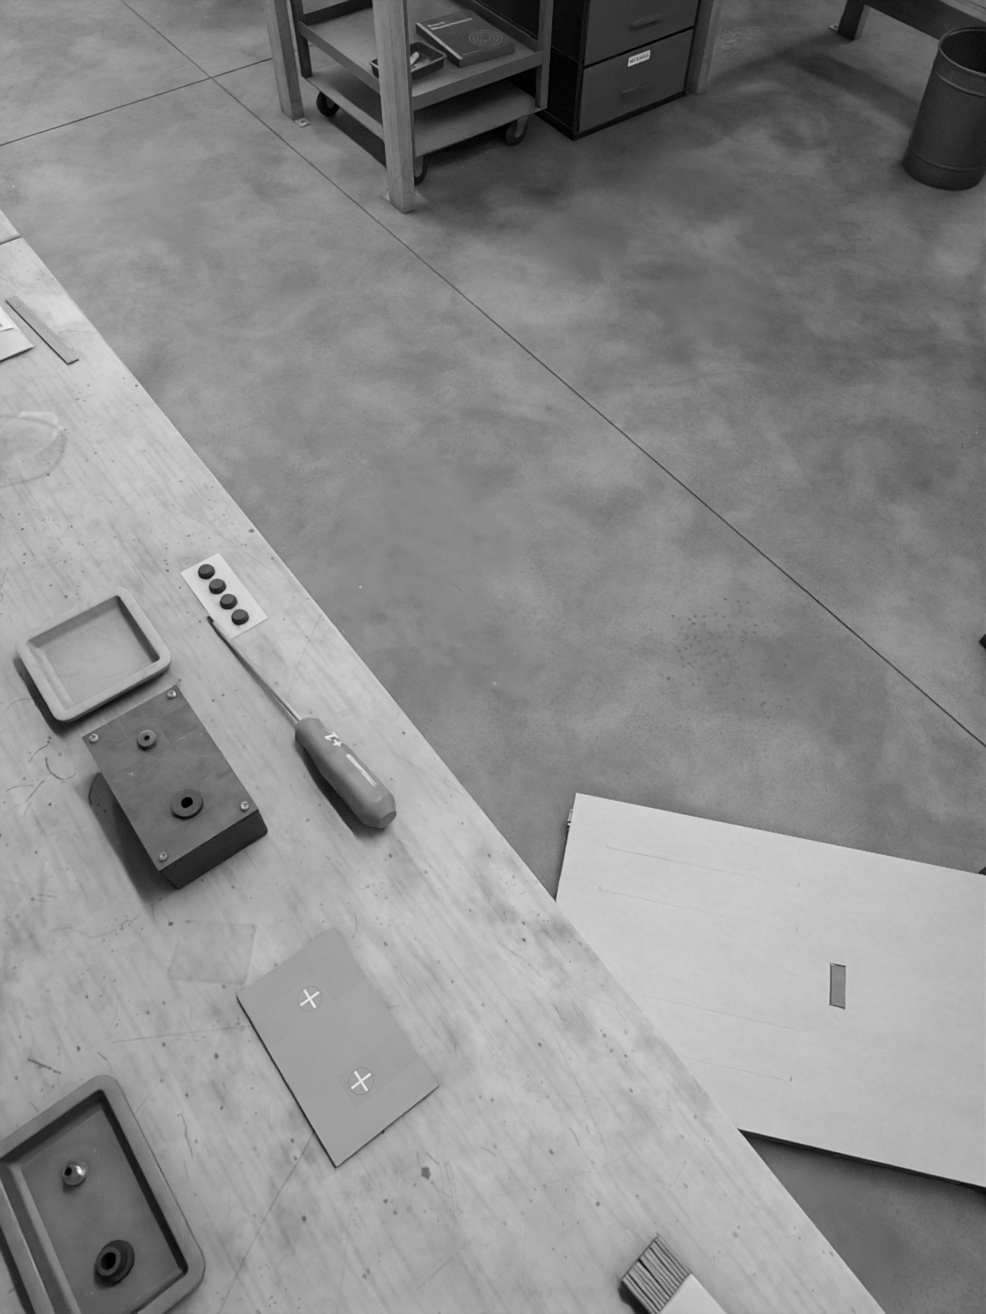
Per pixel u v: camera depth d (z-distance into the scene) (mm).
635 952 1353
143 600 628
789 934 1371
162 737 533
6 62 2829
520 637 1704
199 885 521
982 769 1570
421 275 2286
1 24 2961
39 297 802
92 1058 472
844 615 1741
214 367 2092
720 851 1440
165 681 593
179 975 494
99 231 2366
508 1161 449
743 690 1649
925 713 1628
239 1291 419
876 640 1712
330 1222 434
